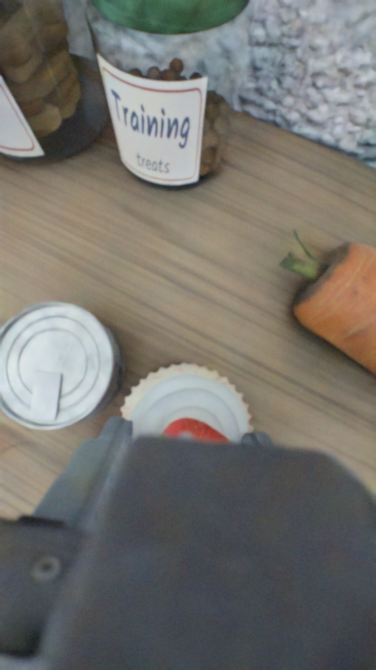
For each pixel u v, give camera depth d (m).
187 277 0.201
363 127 0.211
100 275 0.200
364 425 0.183
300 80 0.201
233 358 0.190
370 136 0.214
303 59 0.187
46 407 0.148
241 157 0.223
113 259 0.203
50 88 0.182
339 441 0.181
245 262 0.204
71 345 0.157
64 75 0.183
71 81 0.190
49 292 0.197
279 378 0.188
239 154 0.224
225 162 0.222
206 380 0.144
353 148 0.230
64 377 0.153
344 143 0.230
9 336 0.157
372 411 0.185
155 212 0.211
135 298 0.197
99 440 0.103
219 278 0.201
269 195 0.216
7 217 0.208
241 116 0.232
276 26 0.177
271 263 0.205
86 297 0.197
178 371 0.148
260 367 0.190
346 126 0.216
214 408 0.130
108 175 0.217
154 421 0.127
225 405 0.133
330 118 0.216
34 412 0.147
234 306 0.198
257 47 0.193
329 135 0.229
